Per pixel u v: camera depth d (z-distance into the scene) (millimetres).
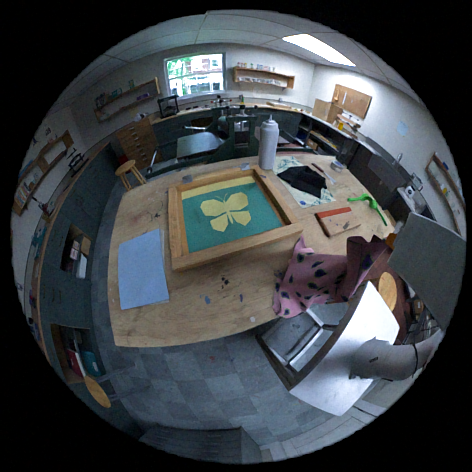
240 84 1590
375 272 1144
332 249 409
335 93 1235
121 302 300
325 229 436
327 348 261
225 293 345
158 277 353
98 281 1046
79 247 922
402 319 703
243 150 730
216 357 826
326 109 1409
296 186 551
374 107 724
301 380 205
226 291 348
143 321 287
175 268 341
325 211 474
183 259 355
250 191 525
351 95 956
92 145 1289
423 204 650
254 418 434
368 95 630
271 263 387
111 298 304
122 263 366
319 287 240
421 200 676
